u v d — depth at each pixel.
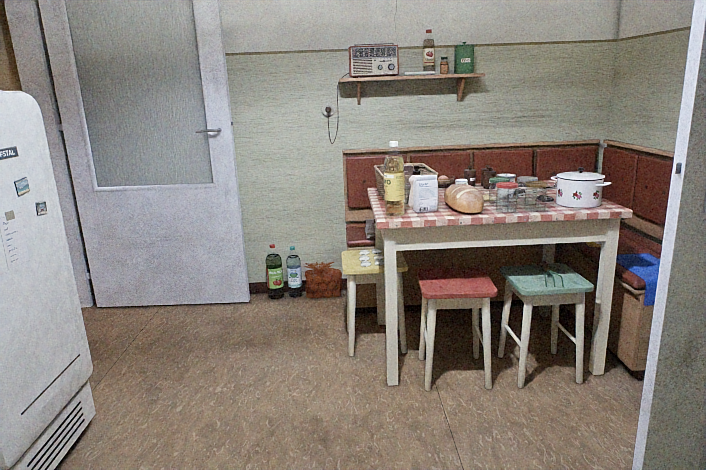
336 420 2.002
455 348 2.514
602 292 2.133
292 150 3.063
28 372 1.563
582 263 2.582
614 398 2.072
